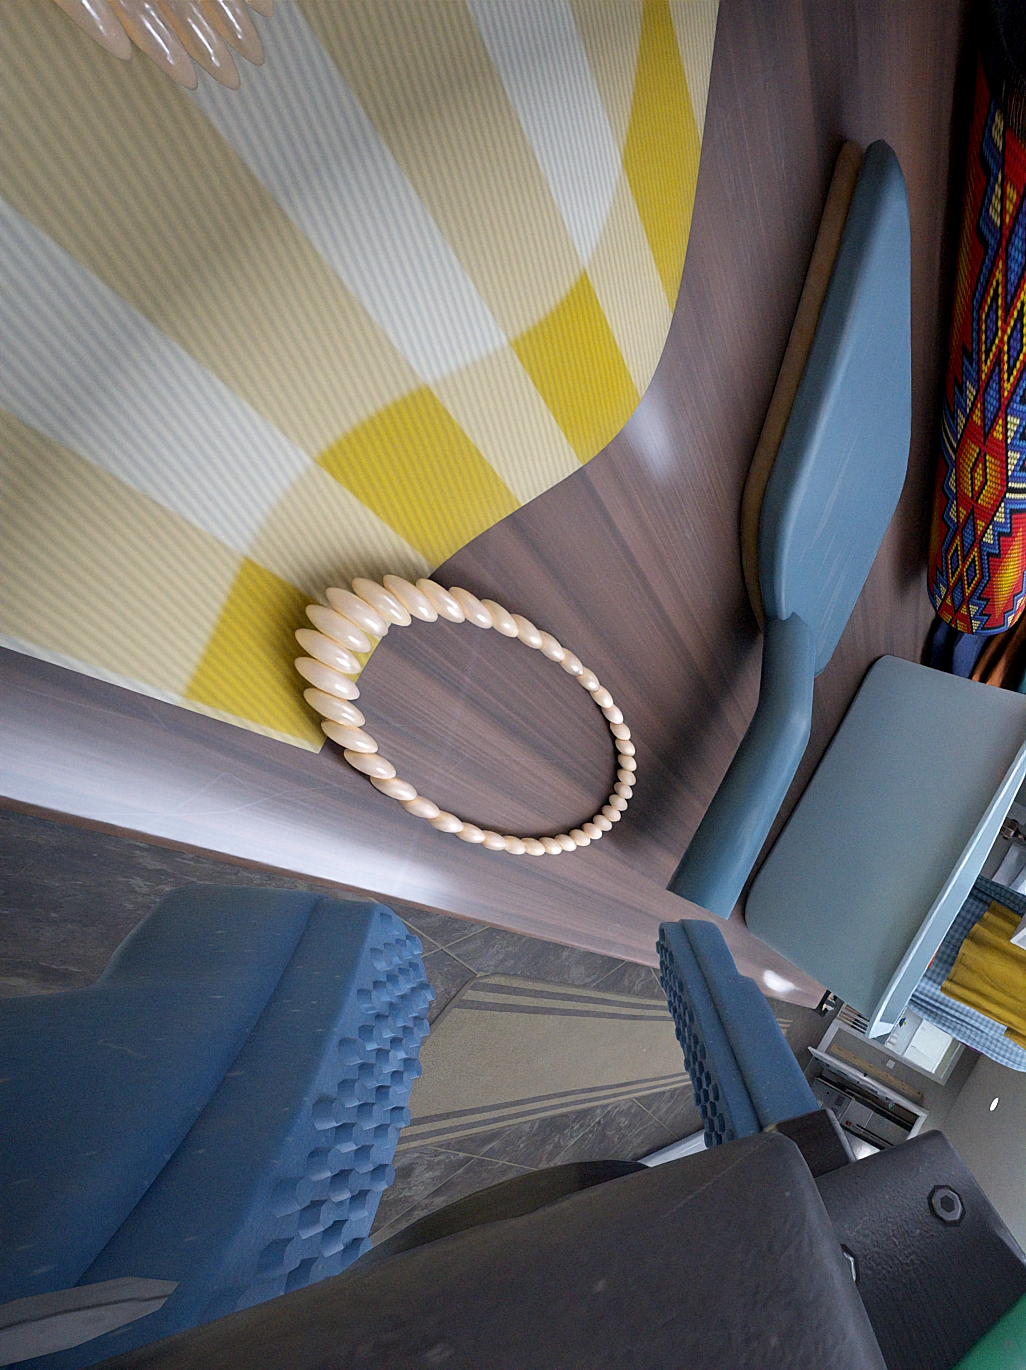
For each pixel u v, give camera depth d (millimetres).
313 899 58
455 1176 1525
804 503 164
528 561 122
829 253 162
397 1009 58
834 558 188
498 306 109
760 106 143
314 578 100
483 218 106
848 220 161
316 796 111
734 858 179
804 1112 56
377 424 101
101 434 86
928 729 273
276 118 91
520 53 108
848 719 280
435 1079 1262
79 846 749
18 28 80
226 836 106
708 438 149
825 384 160
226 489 93
